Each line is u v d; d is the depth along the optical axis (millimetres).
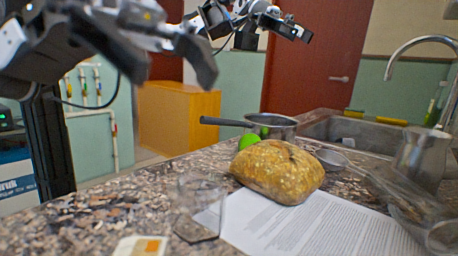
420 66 1847
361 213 418
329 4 2192
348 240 350
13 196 1488
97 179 2177
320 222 385
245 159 455
